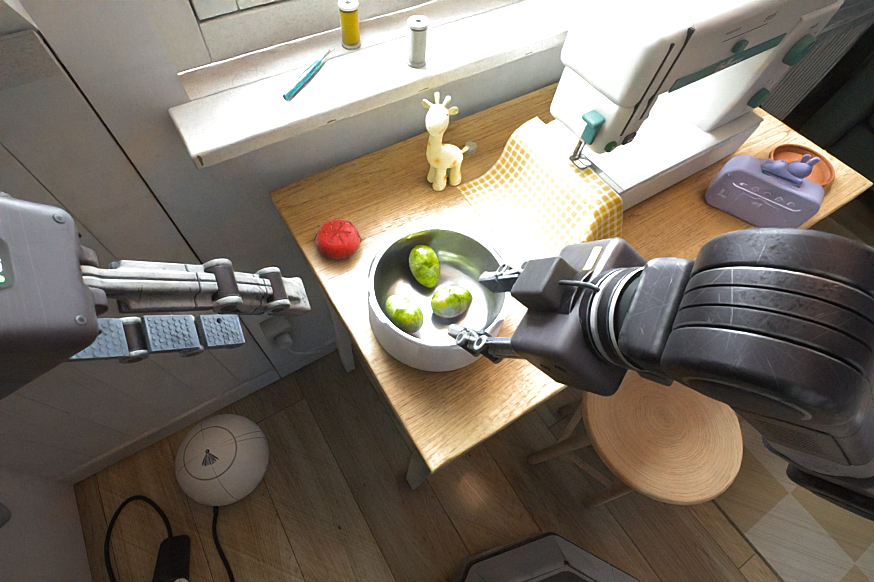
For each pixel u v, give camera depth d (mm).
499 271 429
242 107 523
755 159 631
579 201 587
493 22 640
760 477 1181
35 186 511
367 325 559
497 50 604
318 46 593
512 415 507
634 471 756
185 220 664
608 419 801
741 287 175
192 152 482
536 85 860
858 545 1105
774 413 179
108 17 425
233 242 756
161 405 1060
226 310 225
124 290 178
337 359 1317
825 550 1097
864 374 163
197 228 689
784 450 308
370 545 1072
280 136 521
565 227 612
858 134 1539
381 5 623
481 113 781
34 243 149
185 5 499
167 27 507
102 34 433
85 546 1048
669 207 683
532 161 633
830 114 1561
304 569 1041
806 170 586
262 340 1073
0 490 890
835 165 745
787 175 601
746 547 1100
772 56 567
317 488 1133
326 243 581
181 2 495
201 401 1154
